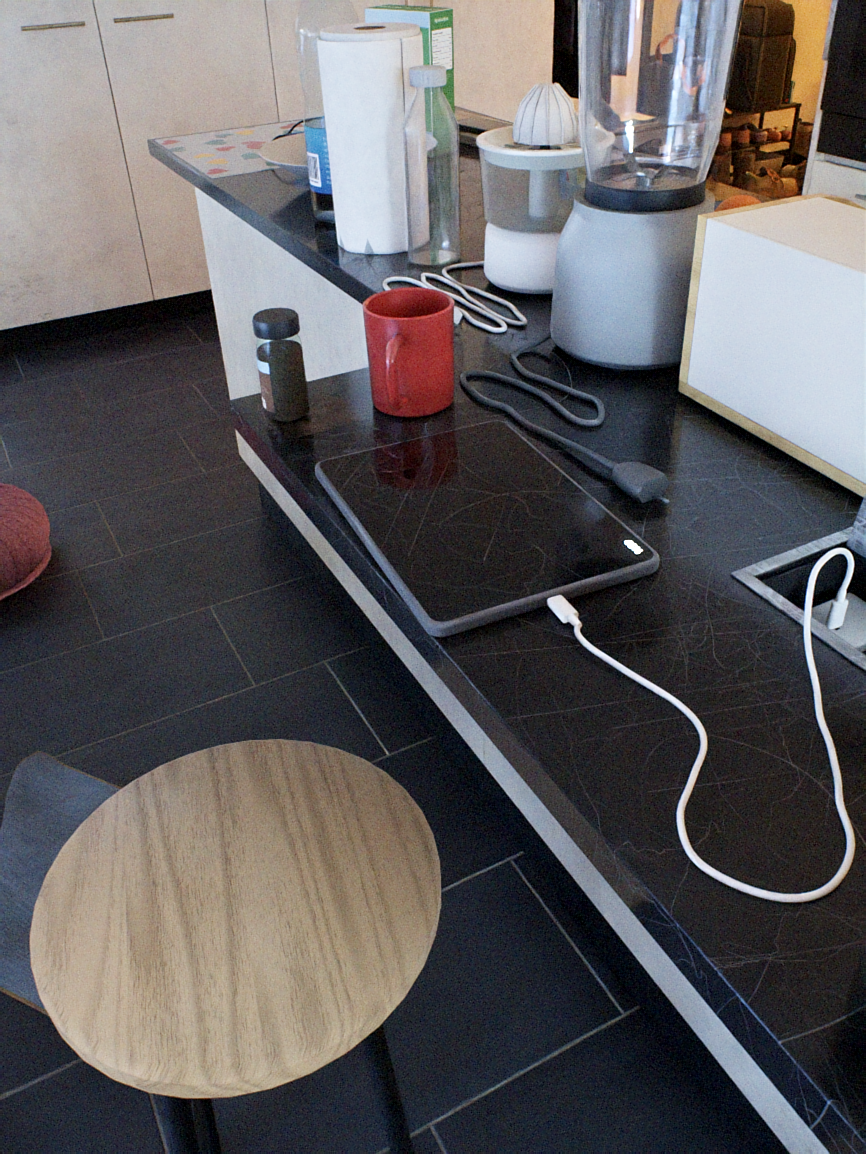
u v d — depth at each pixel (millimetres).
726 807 504
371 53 1163
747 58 4627
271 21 3293
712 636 619
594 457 798
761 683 581
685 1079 1281
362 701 1904
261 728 1852
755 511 739
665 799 510
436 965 1430
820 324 729
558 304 966
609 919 1300
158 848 822
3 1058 1338
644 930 1218
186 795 870
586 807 508
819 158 2829
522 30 3719
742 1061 1096
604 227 895
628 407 894
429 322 839
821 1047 399
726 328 822
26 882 1570
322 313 1600
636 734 550
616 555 678
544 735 552
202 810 855
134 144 3283
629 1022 1348
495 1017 1361
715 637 618
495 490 757
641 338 922
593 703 572
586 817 503
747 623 628
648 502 755
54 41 3032
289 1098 1279
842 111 2677
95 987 719
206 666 2008
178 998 709
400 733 1828
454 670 609
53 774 1767
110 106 3193
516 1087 1280
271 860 808
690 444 831
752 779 519
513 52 3746
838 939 440
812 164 2834
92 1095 1292
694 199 890
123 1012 702
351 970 722
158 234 3464
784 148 5365
